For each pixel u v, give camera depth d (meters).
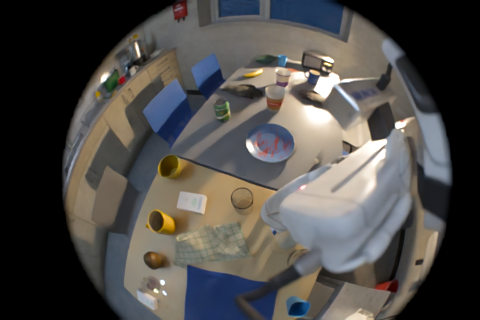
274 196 0.391
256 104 0.779
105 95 0.841
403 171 0.078
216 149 0.663
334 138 0.700
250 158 0.646
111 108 0.799
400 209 0.051
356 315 0.314
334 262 0.056
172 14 0.570
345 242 0.063
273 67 0.981
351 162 0.118
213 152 0.657
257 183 0.614
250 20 0.878
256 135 0.680
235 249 0.497
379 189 0.064
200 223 0.540
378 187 0.065
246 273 0.473
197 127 0.717
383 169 0.073
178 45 1.096
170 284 0.431
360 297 0.374
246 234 0.529
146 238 0.500
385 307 0.587
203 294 0.426
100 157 0.868
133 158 1.465
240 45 1.086
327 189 0.099
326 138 0.697
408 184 0.086
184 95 1.003
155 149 1.549
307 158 0.650
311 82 0.875
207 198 0.578
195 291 0.429
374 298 0.353
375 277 0.979
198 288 0.435
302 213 0.089
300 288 0.445
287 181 0.608
